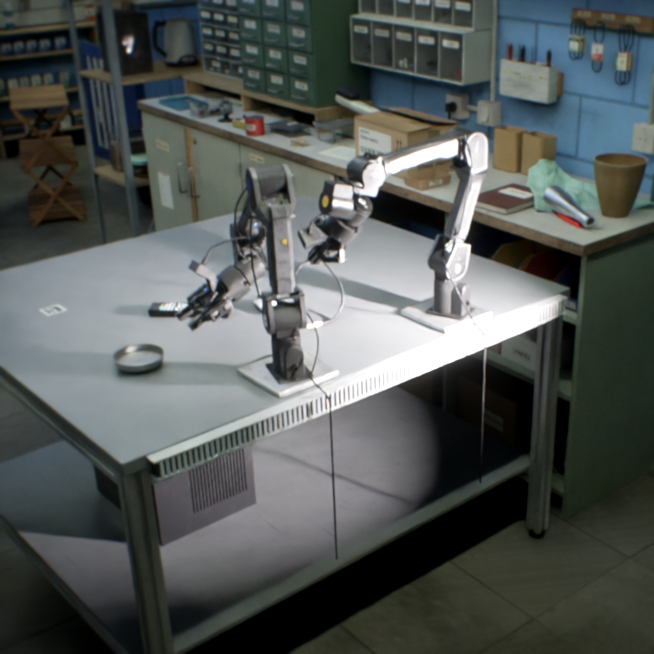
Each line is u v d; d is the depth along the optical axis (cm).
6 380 229.6
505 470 287.2
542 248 311.2
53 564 250.2
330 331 241.3
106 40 429.6
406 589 277.6
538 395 278.2
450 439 303.1
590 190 307.3
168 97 442.0
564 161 326.4
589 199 299.0
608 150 311.4
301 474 286.3
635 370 303.6
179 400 210.6
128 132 474.0
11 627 265.1
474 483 281.3
